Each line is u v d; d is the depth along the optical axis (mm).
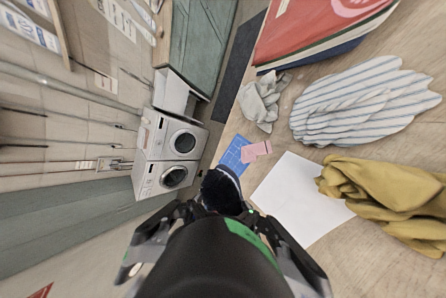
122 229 1939
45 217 1358
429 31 288
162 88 1728
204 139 1945
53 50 1163
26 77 1165
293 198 375
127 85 1556
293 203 375
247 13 1601
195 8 1349
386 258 288
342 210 314
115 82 1486
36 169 1451
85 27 1296
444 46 277
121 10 1392
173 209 109
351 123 284
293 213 374
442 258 263
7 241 1315
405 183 232
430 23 289
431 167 265
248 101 403
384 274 291
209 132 1990
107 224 1776
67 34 1259
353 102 278
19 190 1468
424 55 284
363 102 278
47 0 1074
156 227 84
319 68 366
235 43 1693
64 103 1353
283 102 417
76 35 1281
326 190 304
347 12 281
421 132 271
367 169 252
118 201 1715
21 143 1340
